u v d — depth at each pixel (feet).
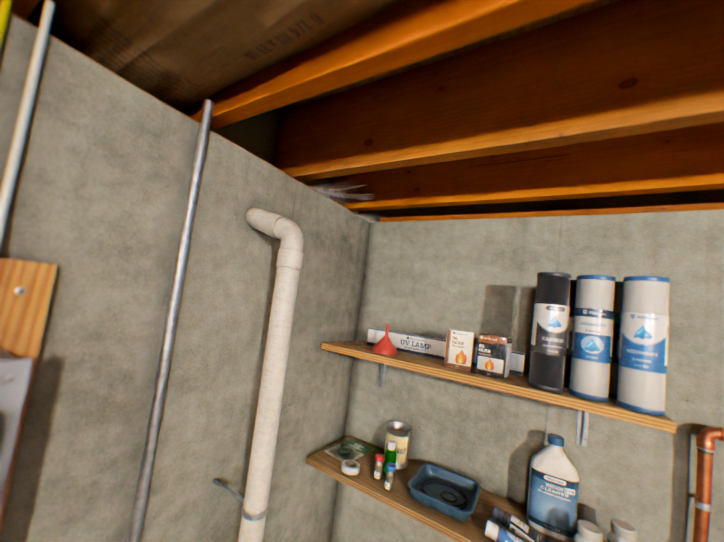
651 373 1.835
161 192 1.833
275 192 2.577
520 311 2.875
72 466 1.568
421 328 3.367
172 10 1.385
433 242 3.423
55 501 1.524
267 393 1.997
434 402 3.185
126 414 1.752
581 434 2.497
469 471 2.923
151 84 1.900
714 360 2.190
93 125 1.548
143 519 1.786
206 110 1.936
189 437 2.076
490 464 2.837
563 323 2.116
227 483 2.355
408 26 1.355
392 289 3.615
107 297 1.641
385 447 3.103
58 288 1.477
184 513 2.082
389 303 3.612
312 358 3.122
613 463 2.396
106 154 1.599
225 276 2.234
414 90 2.447
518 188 2.857
